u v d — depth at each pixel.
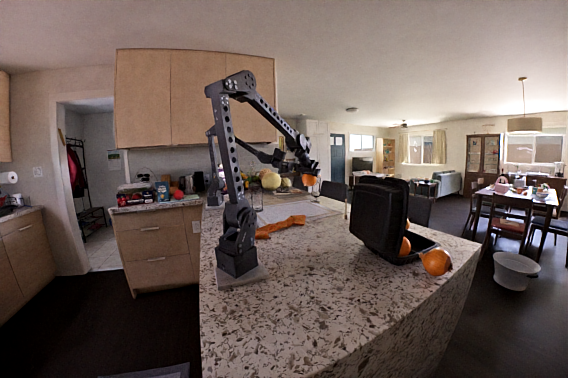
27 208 1.217
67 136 2.424
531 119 1.562
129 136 1.496
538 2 0.607
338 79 2.578
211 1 1.034
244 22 1.308
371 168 6.867
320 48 1.752
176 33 1.321
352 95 3.307
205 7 1.083
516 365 0.576
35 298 1.100
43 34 0.832
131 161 1.777
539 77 1.481
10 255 0.934
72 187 2.286
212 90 0.429
